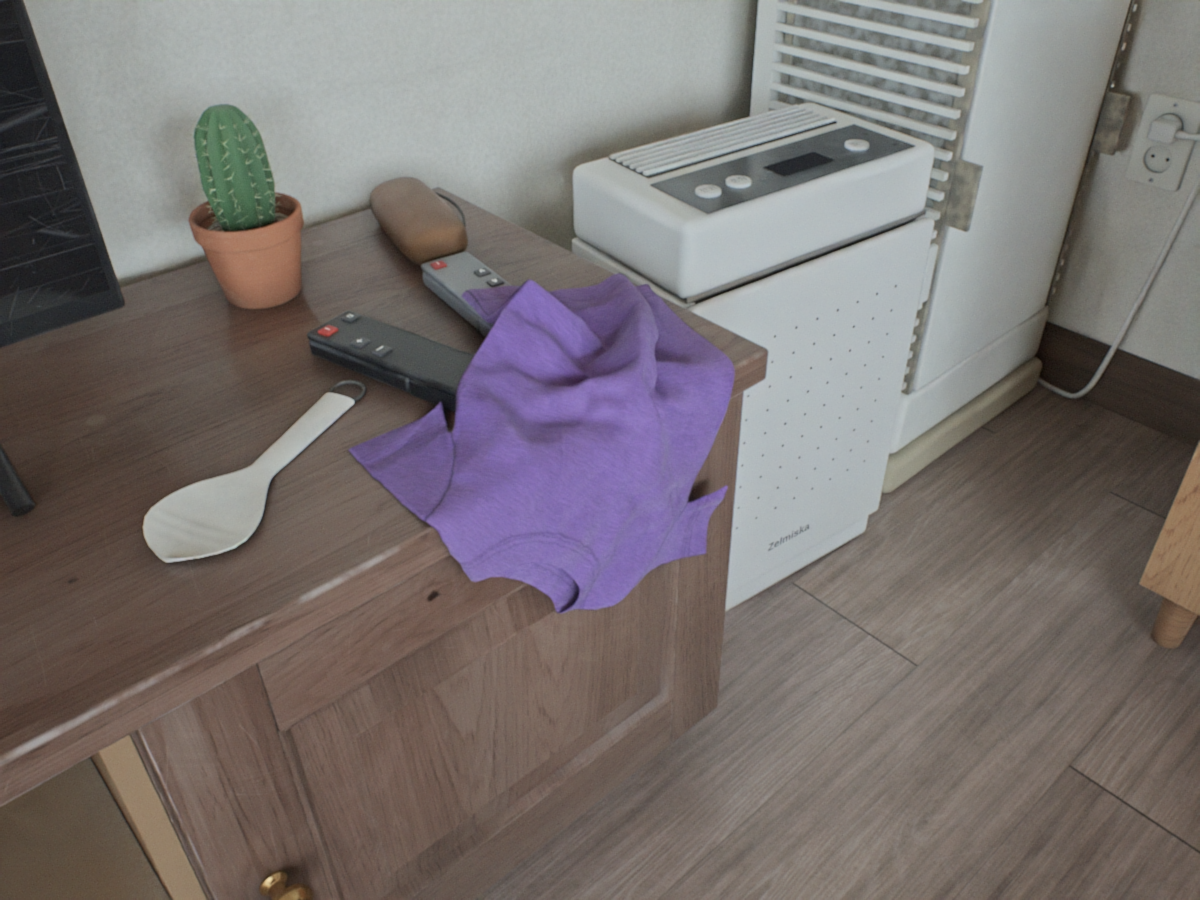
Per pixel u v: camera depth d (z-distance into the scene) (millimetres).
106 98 854
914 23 1113
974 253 1273
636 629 857
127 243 920
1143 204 1415
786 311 991
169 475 659
